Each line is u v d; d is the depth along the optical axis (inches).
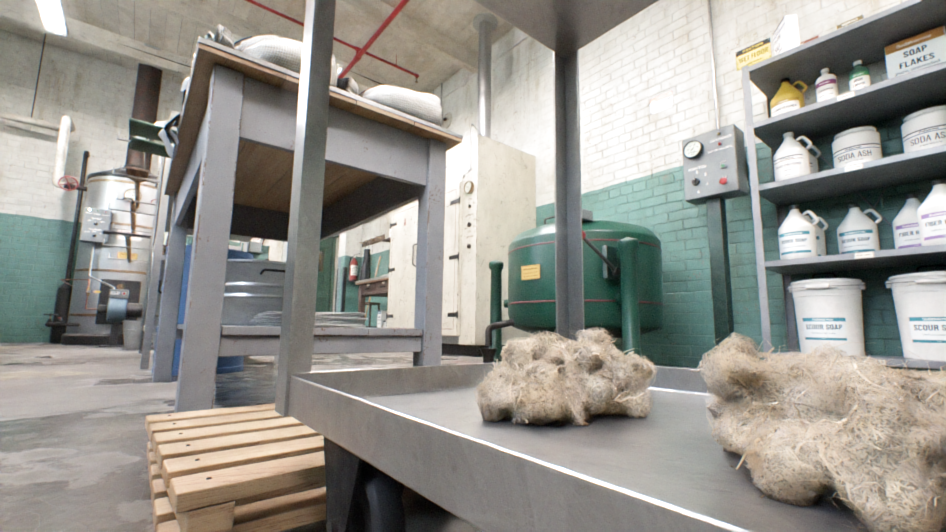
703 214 114.17
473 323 139.46
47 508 21.55
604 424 15.11
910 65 79.47
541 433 13.65
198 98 42.14
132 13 180.09
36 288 190.35
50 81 200.02
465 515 7.75
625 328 84.16
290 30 188.84
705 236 113.20
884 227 85.92
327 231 78.48
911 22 77.63
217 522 15.67
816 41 83.81
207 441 21.64
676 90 123.61
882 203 86.50
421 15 178.43
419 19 180.76
